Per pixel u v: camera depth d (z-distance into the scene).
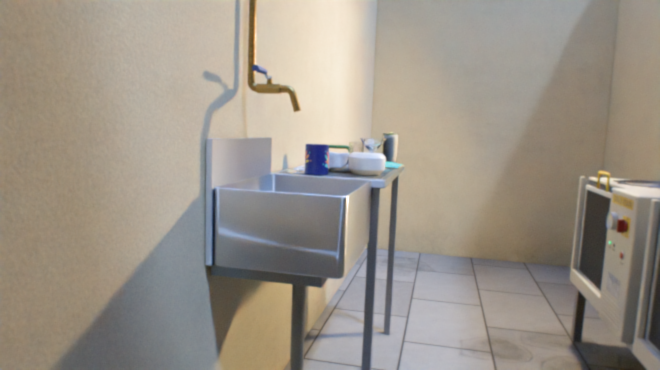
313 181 1.547
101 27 0.789
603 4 3.380
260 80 1.488
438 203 3.795
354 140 3.145
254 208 1.155
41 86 0.678
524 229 3.669
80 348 0.788
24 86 0.650
